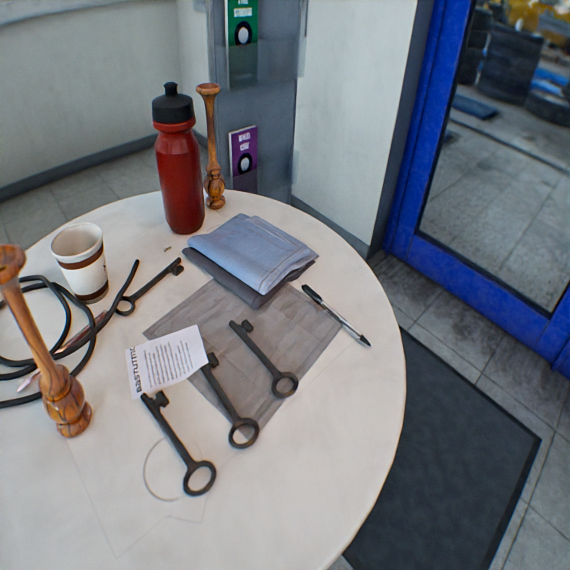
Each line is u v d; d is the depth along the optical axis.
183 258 0.582
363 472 0.361
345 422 0.399
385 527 0.993
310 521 0.326
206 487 0.333
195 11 2.216
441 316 1.611
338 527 0.323
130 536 0.304
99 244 0.467
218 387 0.407
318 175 1.916
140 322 0.482
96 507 0.318
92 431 0.370
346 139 1.691
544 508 1.027
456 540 0.967
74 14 1.937
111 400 0.398
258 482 0.348
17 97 1.909
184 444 0.370
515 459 1.141
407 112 1.509
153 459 0.356
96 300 0.500
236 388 0.418
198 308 0.505
